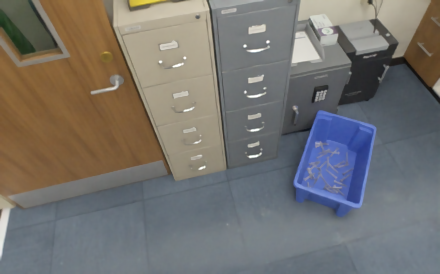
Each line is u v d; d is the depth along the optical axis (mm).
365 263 1874
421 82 2735
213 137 1939
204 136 1909
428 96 2636
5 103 1429
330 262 1887
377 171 2238
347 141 2336
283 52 1518
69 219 2119
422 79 2715
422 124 2466
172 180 2267
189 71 1474
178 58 1399
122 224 2084
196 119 1764
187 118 1739
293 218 2061
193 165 2144
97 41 1304
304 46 2040
